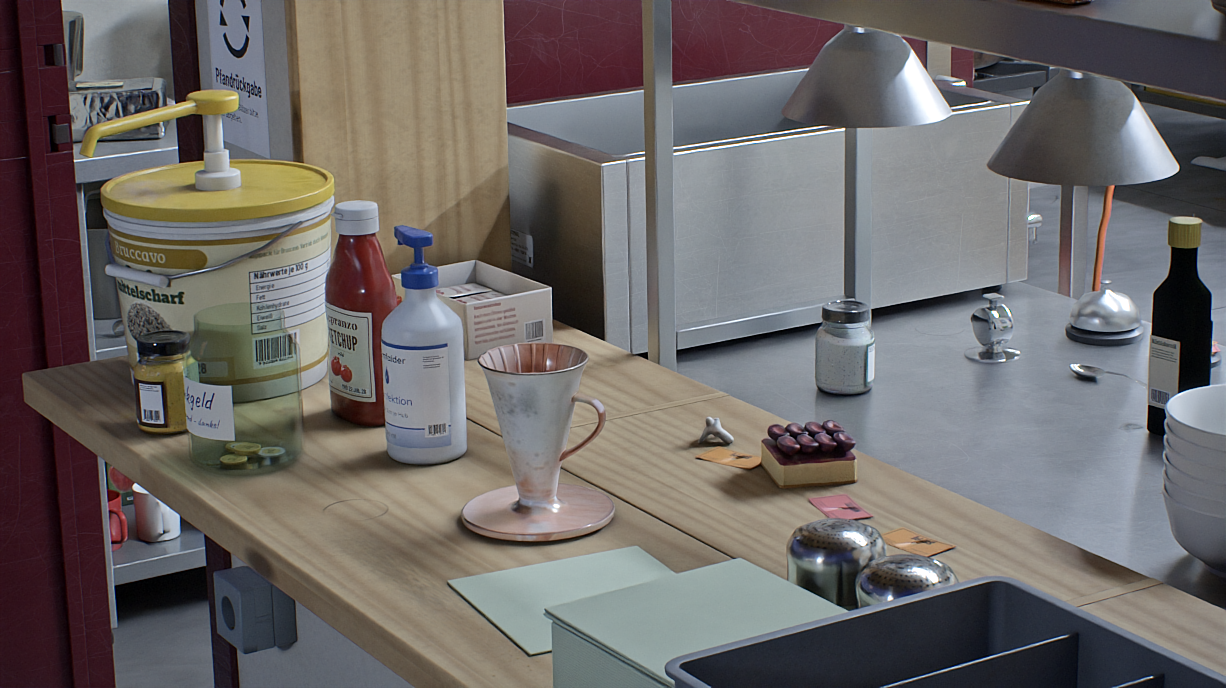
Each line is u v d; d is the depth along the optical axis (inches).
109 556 170.53
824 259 112.41
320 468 89.98
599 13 127.34
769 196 110.09
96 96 165.98
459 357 89.75
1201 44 74.07
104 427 95.04
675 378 99.64
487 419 95.06
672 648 66.28
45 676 161.09
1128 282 258.35
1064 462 95.12
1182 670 62.22
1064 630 65.86
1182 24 76.38
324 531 83.79
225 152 98.51
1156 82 75.92
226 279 95.89
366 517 85.01
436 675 73.00
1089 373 105.68
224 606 114.73
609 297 106.93
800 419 100.77
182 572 185.11
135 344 98.39
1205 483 81.61
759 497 86.15
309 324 98.61
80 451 158.93
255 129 109.31
